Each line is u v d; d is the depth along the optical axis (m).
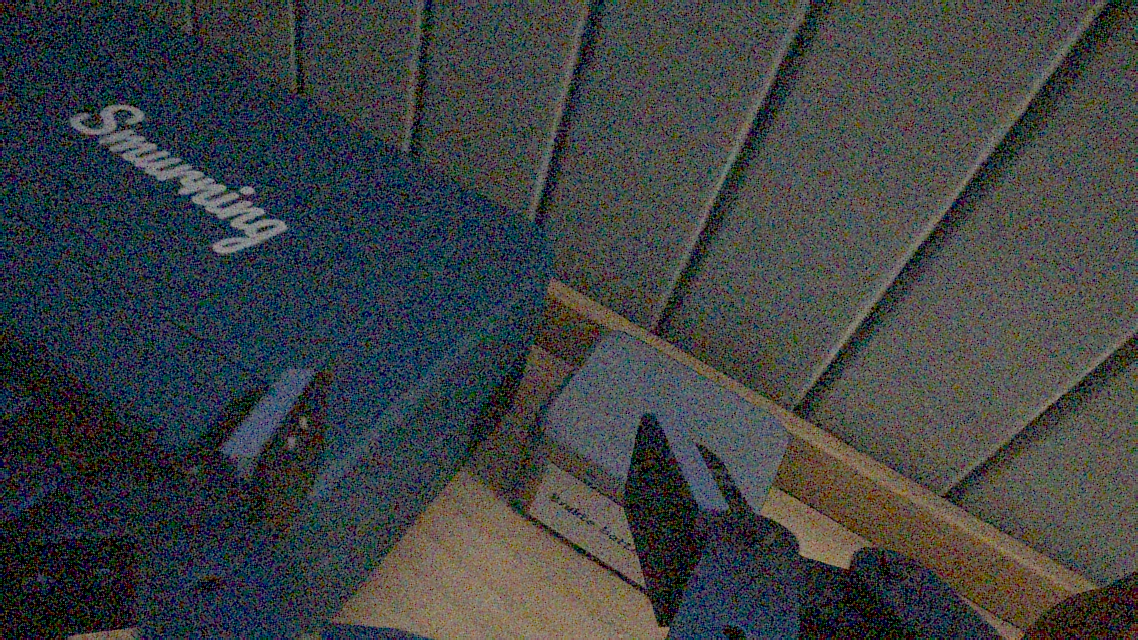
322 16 0.426
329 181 0.347
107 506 0.088
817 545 0.416
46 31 0.382
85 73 0.362
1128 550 0.361
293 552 0.255
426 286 0.314
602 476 0.327
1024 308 0.319
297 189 0.337
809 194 0.340
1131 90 0.257
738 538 0.097
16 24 0.380
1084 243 0.292
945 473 0.390
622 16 0.336
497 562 0.365
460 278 0.322
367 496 0.278
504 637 0.339
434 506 0.378
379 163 0.367
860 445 0.408
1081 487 0.354
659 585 0.114
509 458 0.410
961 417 0.366
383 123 0.451
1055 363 0.326
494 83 0.393
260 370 0.263
